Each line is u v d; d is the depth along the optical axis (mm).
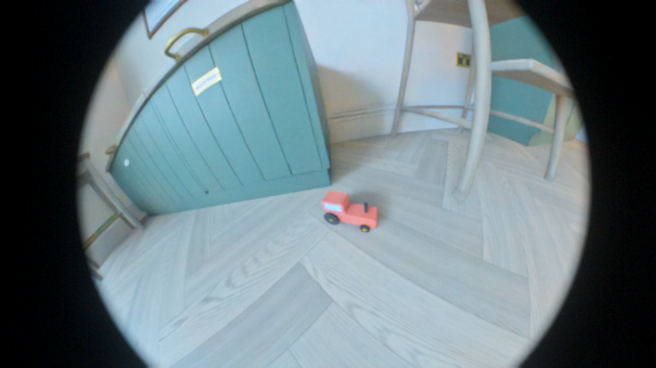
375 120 677
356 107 643
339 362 84
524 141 329
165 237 301
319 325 121
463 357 51
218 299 149
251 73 187
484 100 138
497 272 102
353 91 599
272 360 85
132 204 447
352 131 714
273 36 152
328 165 318
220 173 317
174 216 423
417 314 108
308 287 165
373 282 156
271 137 269
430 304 112
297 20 140
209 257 225
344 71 539
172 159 271
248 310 138
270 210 336
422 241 186
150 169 279
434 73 512
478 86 138
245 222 311
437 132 629
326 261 197
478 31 91
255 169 316
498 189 213
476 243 149
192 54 136
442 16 200
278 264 203
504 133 439
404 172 362
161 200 379
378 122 683
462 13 154
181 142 246
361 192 327
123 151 209
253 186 367
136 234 348
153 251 242
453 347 64
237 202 407
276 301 151
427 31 381
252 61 174
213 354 77
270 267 199
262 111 234
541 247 81
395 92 596
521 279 75
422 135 616
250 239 260
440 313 100
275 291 164
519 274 81
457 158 367
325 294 154
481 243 145
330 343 102
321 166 319
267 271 193
